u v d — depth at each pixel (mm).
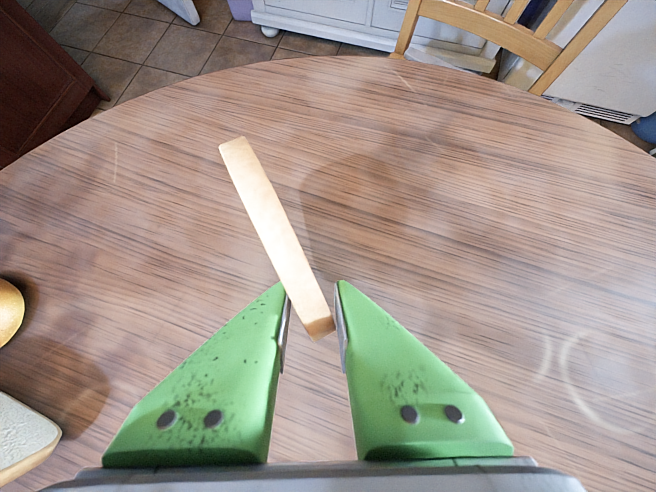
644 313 222
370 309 105
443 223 251
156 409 64
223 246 251
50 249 255
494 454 61
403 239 248
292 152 280
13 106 947
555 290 230
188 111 300
